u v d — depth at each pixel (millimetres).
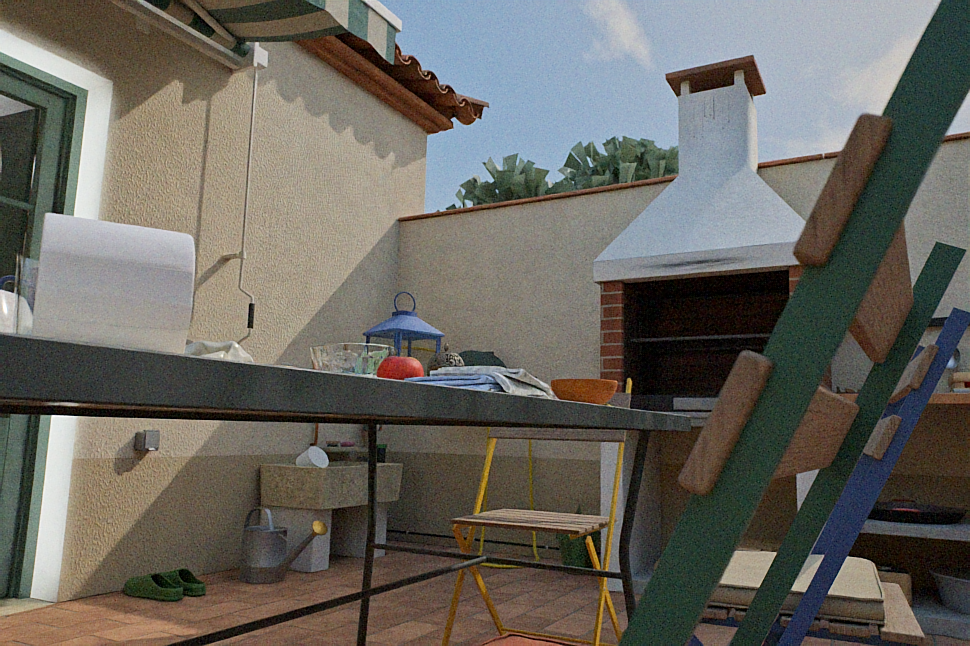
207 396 464
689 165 3473
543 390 992
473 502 4158
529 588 3127
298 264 3874
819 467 546
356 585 3110
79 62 2867
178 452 3179
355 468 3538
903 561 3112
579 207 4090
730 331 3487
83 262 471
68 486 2755
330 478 3383
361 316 4312
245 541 3159
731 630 2530
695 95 3507
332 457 4036
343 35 4247
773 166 3614
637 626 287
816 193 3490
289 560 3073
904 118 262
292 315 3817
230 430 3431
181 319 502
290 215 3842
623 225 3946
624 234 3368
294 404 530
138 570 2986
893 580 2701
